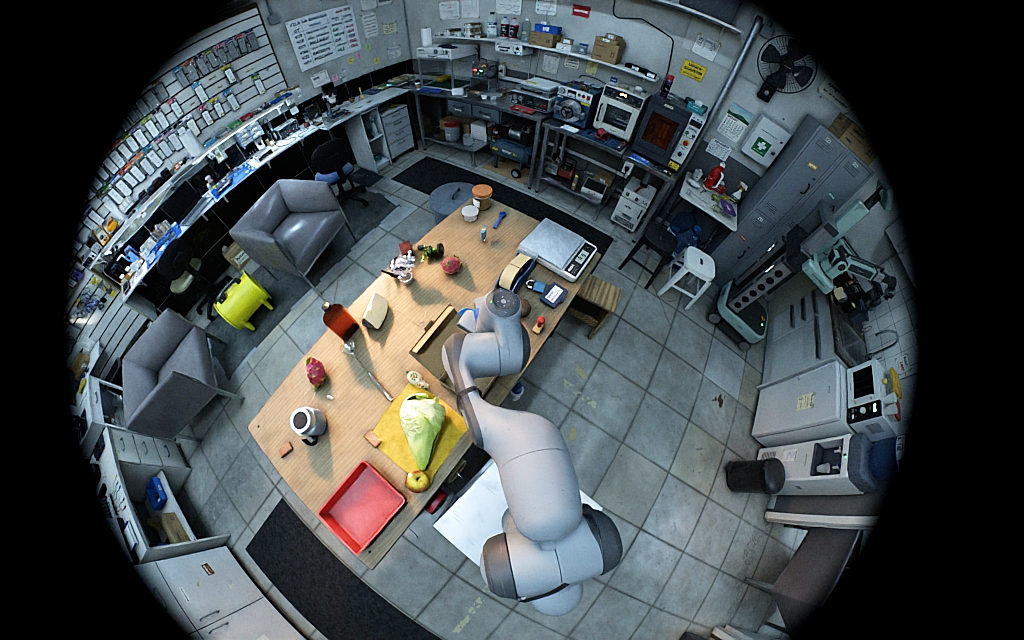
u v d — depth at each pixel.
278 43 1.299
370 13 1.681
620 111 1.916
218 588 0.820
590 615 1.194
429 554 1.378
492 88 2.327
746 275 1.848
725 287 2.041
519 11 1.558
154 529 0.908
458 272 1.146
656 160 1.793
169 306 1.704
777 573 1.133
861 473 0.658
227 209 1.957
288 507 1.418
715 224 2.205
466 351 0.520
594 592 1.267
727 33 0.892
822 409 1.057
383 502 0.764
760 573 1.167
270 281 2.203
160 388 1.021
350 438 0.849
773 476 1.170
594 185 2.462
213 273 2.155
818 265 1.081
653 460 1.638
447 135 2.796
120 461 0.789
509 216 1.304
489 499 0.910
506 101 2.147
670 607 1.165
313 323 2.021
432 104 3.046
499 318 0.518
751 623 0.974
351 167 2.274
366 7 1.594
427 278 1.131
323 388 0.918
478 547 0.832
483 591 1.284
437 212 1.803
